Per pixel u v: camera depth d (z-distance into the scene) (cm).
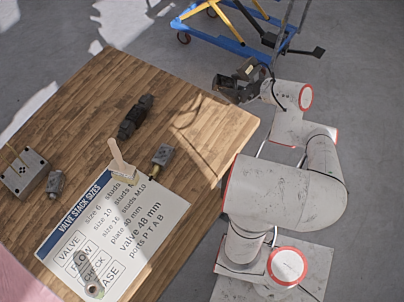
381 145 217.1
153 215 106.3
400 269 175.2
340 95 238.4
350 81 245.3
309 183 59.9
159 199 108.9
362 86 242.9
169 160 113.8
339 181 65.2
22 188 106.8
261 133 223.3
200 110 125.8
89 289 91.9
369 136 220.8
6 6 318.8
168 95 129.7
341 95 238.4
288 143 96.9
